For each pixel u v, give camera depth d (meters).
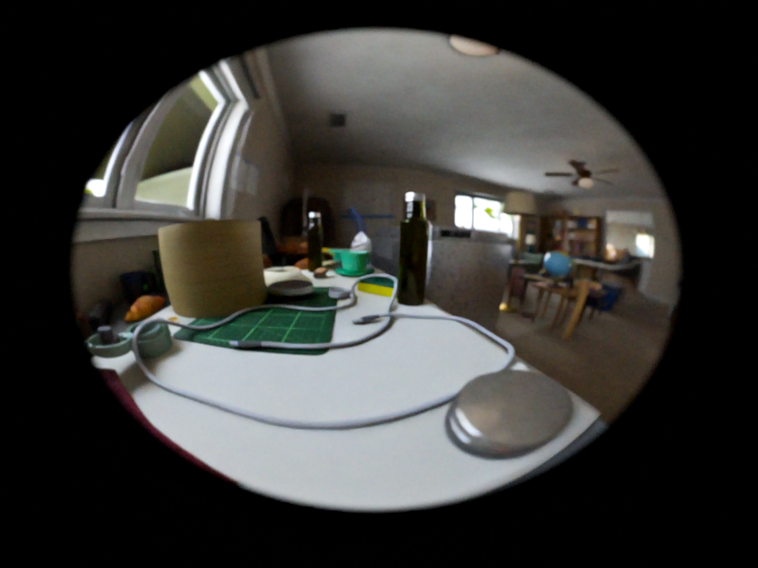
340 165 3.120
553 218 4.196
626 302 1.669
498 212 4.172
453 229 1.006
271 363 0.173
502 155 2.161
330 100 1.165
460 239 1.029
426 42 0.340
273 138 1.469
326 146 2.296
